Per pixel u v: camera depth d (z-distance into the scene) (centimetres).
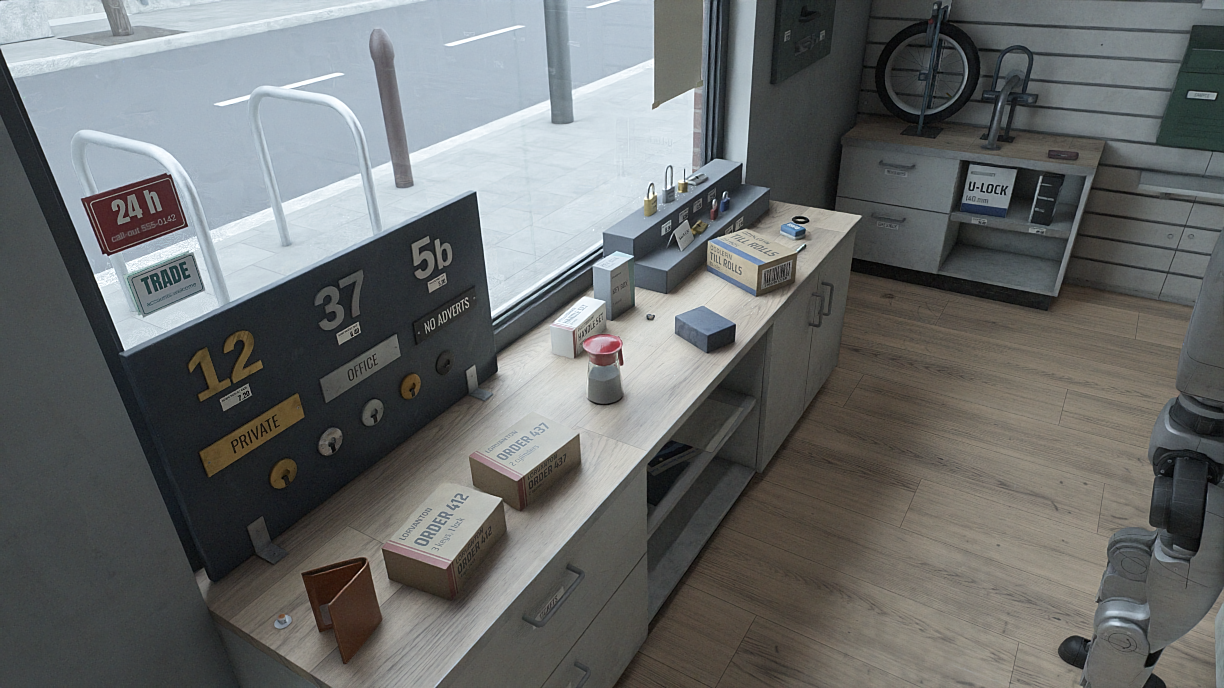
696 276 221.3
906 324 324.5
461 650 117.5
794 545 221.8
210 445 122.1
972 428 264.7
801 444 259.9
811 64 297.7
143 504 112.2
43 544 102.1
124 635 114.9
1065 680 184.2
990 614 200.3
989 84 332.1
